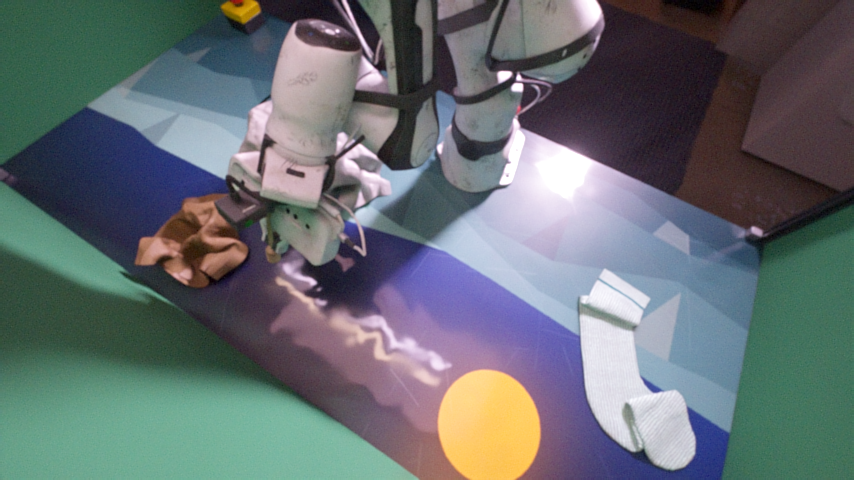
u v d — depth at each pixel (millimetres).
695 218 733
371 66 442
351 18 425
